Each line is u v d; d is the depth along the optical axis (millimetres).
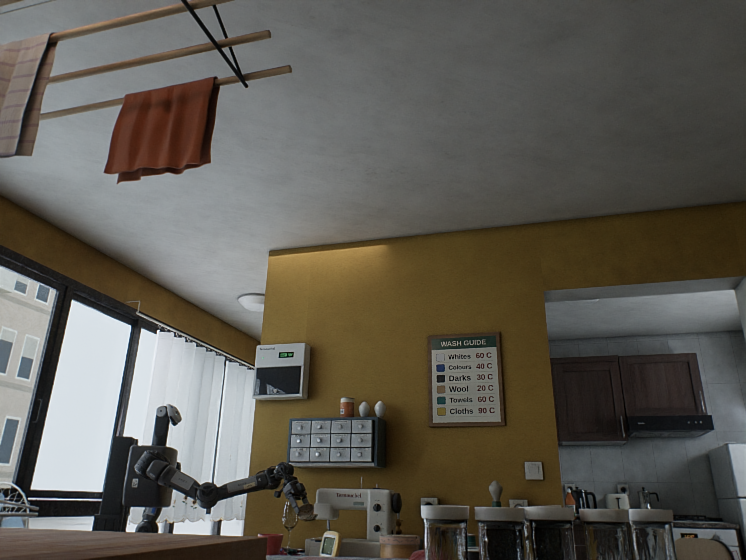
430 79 2153
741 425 4803
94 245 3630
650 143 2501
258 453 3196
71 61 2102
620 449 4990
